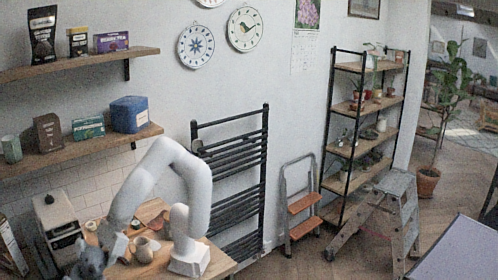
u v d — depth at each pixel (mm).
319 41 2200
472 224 1150
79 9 1049
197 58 1535
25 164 890
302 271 2304
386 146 3267
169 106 1514
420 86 2857
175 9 1371
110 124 1298
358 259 2418
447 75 2809
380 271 2264
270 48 1882
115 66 1252
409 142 3053
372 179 3436
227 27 1616
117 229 864
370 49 2779
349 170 2462
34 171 1077
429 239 2595
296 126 2287
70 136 1150
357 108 2284
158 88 1442
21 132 1006
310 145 2488
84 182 1273
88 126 1115
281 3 1833
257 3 1704
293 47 2018
